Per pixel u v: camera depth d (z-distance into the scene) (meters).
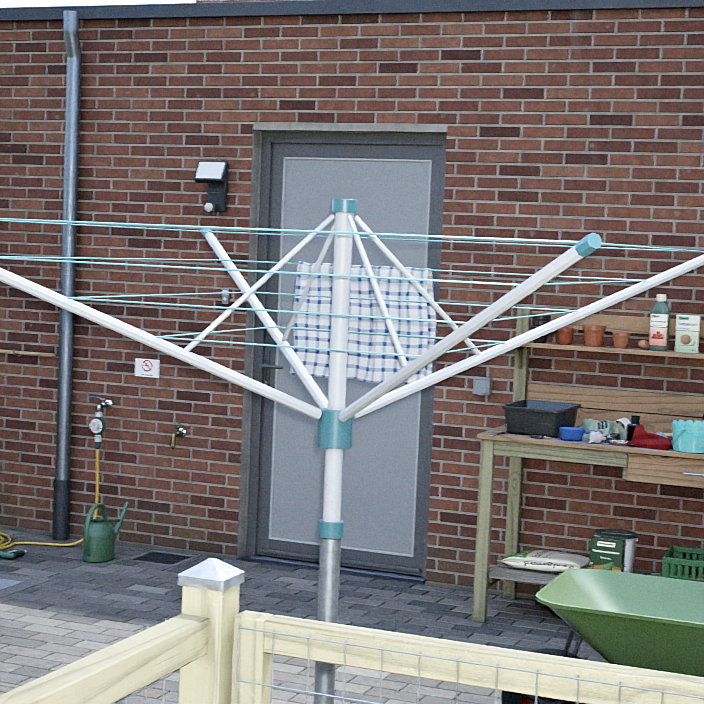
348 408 3.402
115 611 6.720
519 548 7.320
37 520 8.387
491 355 3.640
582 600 5.107
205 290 7.900
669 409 6.966
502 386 7.310
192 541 8.012
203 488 7.968
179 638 1.878
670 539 7.038
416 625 6.703
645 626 4.637
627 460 6.524
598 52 7.041
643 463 6.488
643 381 7.046
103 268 8.131
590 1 7.013
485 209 7.294
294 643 1.937
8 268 8.369
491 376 7.327
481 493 6.772
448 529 7.456
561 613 4.751
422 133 7.509
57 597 6.931
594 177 7.084
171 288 7.979
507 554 7.278
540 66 7.151
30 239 8.298
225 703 1.983
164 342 3.310
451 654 1.856
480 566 6.793
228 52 7.774
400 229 7.620
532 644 6.462
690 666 4.653
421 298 4.039
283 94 7.668
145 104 7.978
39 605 6.768
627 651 4.715
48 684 1.634
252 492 7.981
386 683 5.791
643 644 4.677
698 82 6.875
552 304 7.191
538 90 7.160
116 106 8.045
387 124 7.467
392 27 7.424
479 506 6.779
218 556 7.962
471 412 7.376
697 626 4.550
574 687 1.798
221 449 7.916
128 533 8.161
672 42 6.908
